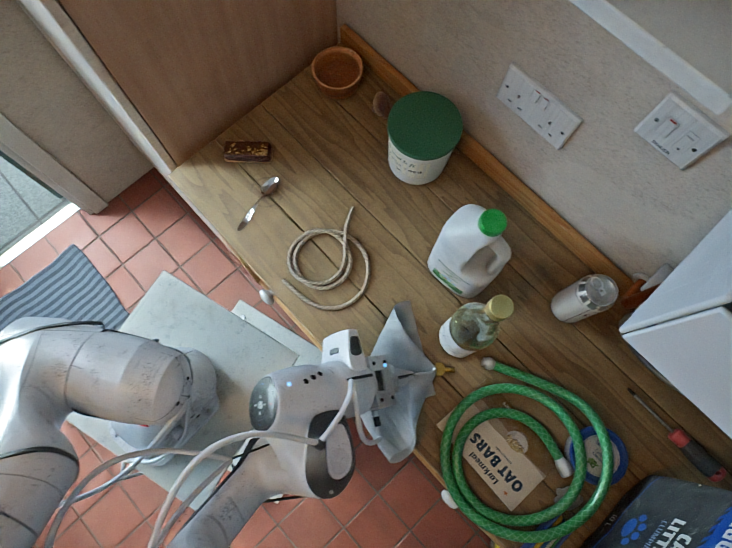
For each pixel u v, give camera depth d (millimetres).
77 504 1668
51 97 1449
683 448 883
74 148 1648
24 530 499
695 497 727
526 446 900
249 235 1014
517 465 893
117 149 1790
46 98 1440
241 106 1107
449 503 944
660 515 753
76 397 605
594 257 957
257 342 999
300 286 985
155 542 542
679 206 737
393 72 1066
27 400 561
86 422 957
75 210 1951
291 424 642
